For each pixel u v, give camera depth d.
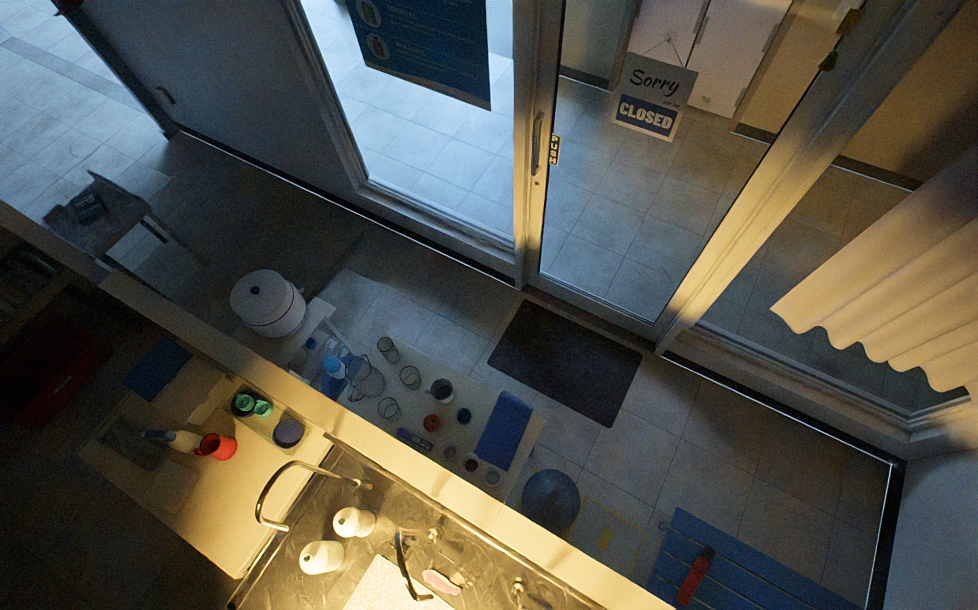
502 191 3.387
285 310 2.088
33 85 4.140
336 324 2.947
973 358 1.593
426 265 3.122
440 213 2.880
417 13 1.576
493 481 1.769
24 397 2.798
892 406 2.256
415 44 1.693
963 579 1.783
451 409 1.906
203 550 1.676
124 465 1.824
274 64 2.345
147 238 3.315
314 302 2.557
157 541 2.415
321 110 2.501
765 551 2.290
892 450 2.340
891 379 2.654
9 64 4.291
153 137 3.781
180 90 3.171
